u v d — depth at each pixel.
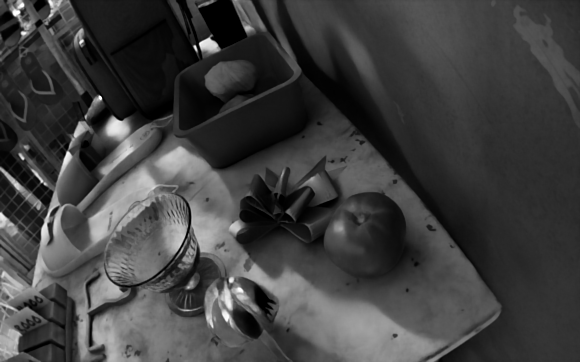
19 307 0.316
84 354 0.302
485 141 0.226
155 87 0.544
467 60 0.198
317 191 0.332
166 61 0.523
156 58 0.512
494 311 0.207
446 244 0.259
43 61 1.050
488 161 0.234
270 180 0.381
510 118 0.183
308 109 0.448
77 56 0.481
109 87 0.535
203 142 0.384
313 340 0.247
